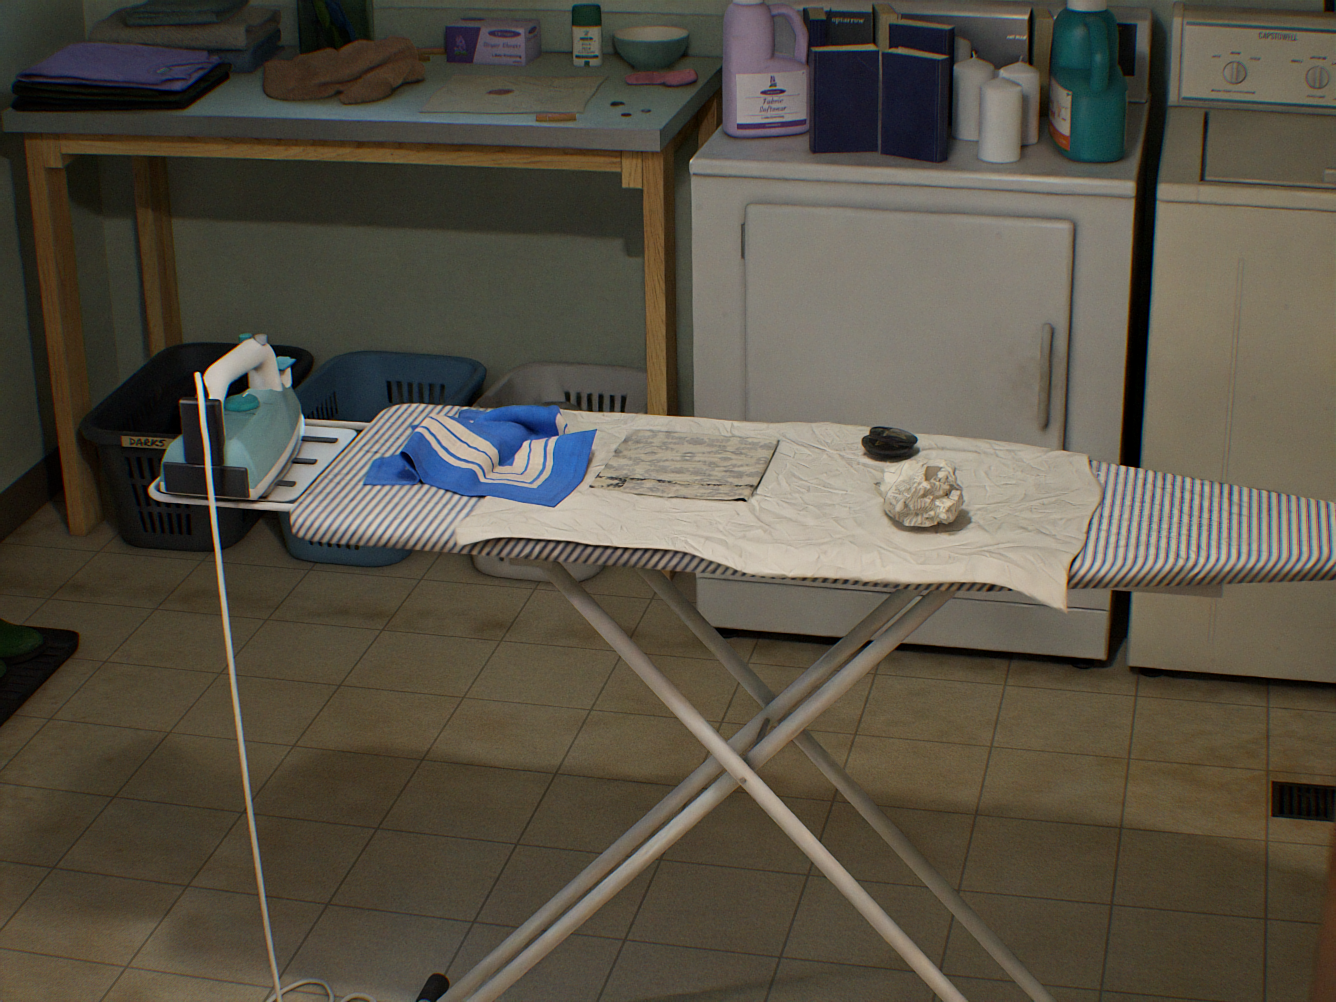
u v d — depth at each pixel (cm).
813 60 391.1
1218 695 411.5
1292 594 403.1
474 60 466.6
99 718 409.5
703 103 447.4
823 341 401.6
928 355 398.4
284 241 507.0
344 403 501.2
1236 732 399.0
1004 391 398.0
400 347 511.1
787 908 352.0
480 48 465.2
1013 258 388.3
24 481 487.9
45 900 355.3
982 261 389.7
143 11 464.5
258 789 386.4
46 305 462.7
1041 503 263.1
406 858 366.4
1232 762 389.6
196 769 392.7
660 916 350.5
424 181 494.3
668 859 365.3
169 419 477.6
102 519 489.1
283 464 277.0
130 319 523.0
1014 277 389.6
